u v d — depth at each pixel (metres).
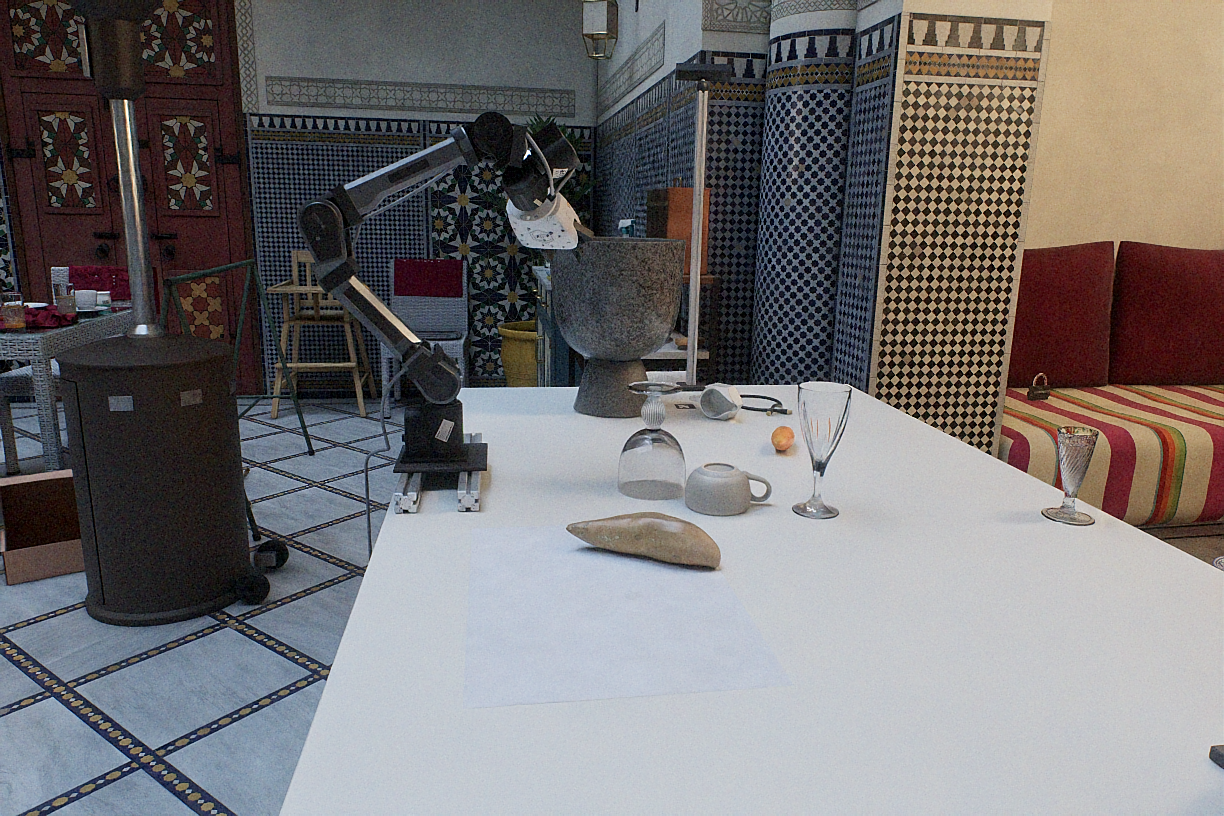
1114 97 3.130
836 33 2.414
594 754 0.662
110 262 4.965
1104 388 3.138
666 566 1.015
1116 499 2.513
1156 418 2.687
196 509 2.441
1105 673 0.797
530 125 4.702
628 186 4.098
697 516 1.186
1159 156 3.213
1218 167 3.264
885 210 2.251
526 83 5.110
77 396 2.506
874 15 2.295
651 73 3.494
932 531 1.149
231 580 2.578
